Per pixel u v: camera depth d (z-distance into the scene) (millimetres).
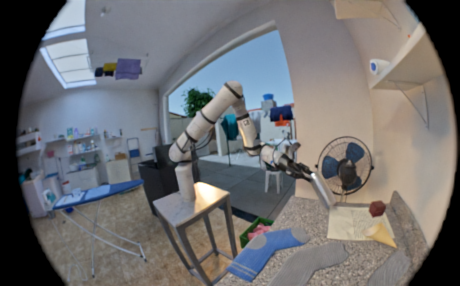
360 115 630
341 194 604
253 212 1759
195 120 529
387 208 220
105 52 910
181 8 836
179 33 1326
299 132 1001
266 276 198
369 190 556
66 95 883
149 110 3116
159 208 542
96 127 1792
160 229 1315
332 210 396
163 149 1375
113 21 488
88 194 515
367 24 188
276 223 418
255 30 1084
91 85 1444
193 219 512
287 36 860
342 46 572
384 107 359
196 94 10317
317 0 494
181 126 6591
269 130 7310
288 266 210
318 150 910
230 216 745
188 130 546
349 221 292
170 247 1023
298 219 412
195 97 10573
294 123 5739
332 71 707
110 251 597
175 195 705
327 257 190
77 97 1226
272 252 275
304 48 801
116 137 2244
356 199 684
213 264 858
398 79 109
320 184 369
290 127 5838
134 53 1369
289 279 167
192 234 1306
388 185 304
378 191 409
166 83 2785
